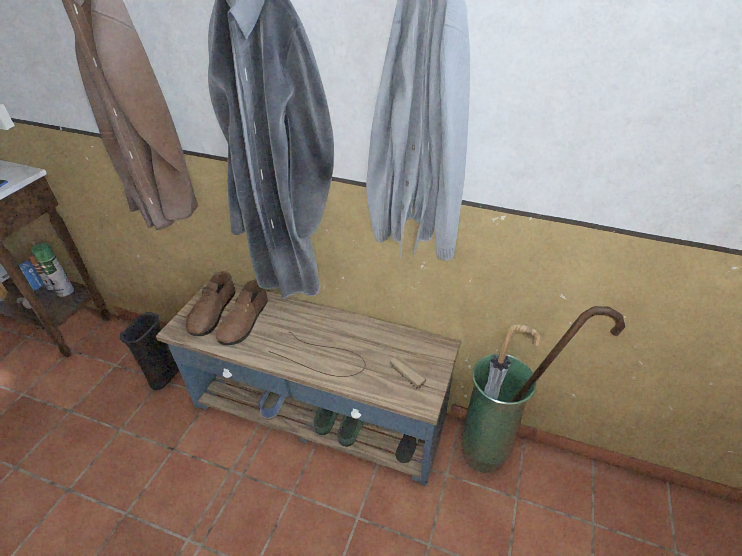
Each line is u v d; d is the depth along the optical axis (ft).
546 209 4.180
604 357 4.987
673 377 4.846
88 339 7.545
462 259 4.823
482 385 5.550
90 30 4.194
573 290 4.603
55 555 5.202
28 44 5.021
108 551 5.228
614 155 3.713
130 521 5.463
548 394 5.617
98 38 4.110
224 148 4.981
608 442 5.779
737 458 5.232
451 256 4.400
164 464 5.974
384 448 5.998
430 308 5.398
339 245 5.279
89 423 6.413
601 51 3.321
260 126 4.245
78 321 7.841
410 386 5.030
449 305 5.271
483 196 4.311
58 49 4.926
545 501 5.630
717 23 3.024
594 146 3.722
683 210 3.793
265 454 6.071
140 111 4.430
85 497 5.673
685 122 3.414
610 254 4.237
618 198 3.907
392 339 5.529
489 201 4.321
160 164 4.878
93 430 6.334
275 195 4.657
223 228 5.748
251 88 4.009
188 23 4.247
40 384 6.895
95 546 5.266
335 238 5.235
